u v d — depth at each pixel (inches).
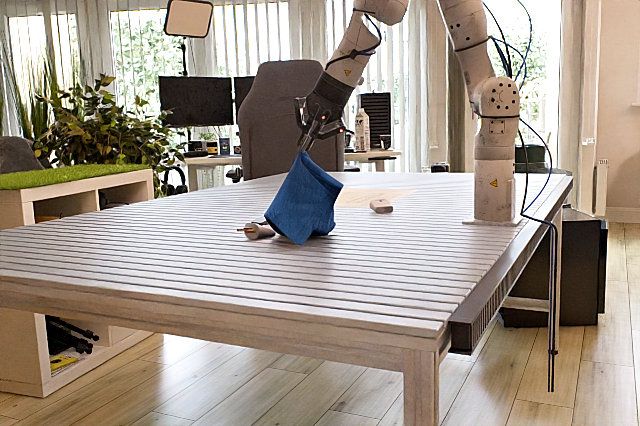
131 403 86.79
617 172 206.74
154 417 82.46
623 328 109.27
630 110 202.20
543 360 96.64
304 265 42.99
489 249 46.10
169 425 80.15
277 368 97.11
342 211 66.37
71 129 115.63
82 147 119.00
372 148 161.31
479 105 55.15
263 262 44.37
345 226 57.41
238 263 44.26
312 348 33.09
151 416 82.77
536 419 78.42
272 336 34.48
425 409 30.61
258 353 103.56
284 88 116.20
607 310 119.15
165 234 56.52
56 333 100.02
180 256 47.18
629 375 90.23
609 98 204.34
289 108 117.07
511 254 44.61
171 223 62.44
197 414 82.88
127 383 93.47
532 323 110.64
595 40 178.90
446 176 98.12
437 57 184.37
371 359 31.53
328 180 51.01
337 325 31.90
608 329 109.03
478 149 55.68
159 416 82.69
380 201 65.55
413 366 30.60
